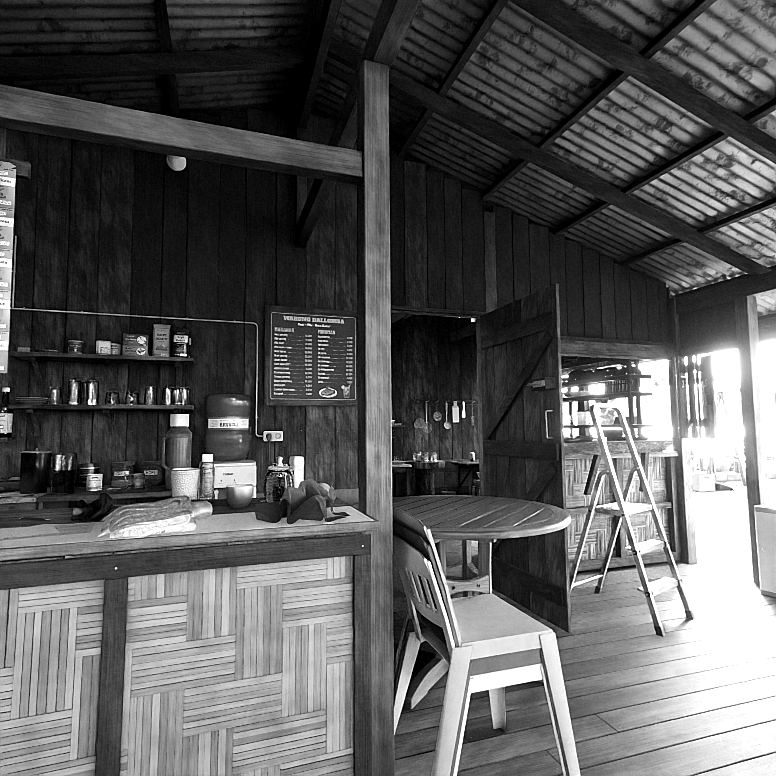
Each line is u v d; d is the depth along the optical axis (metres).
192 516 1.328
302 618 1.239
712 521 6.207
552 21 2.334
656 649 2.661
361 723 1.253
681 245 3.965
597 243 4.241
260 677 1.198
